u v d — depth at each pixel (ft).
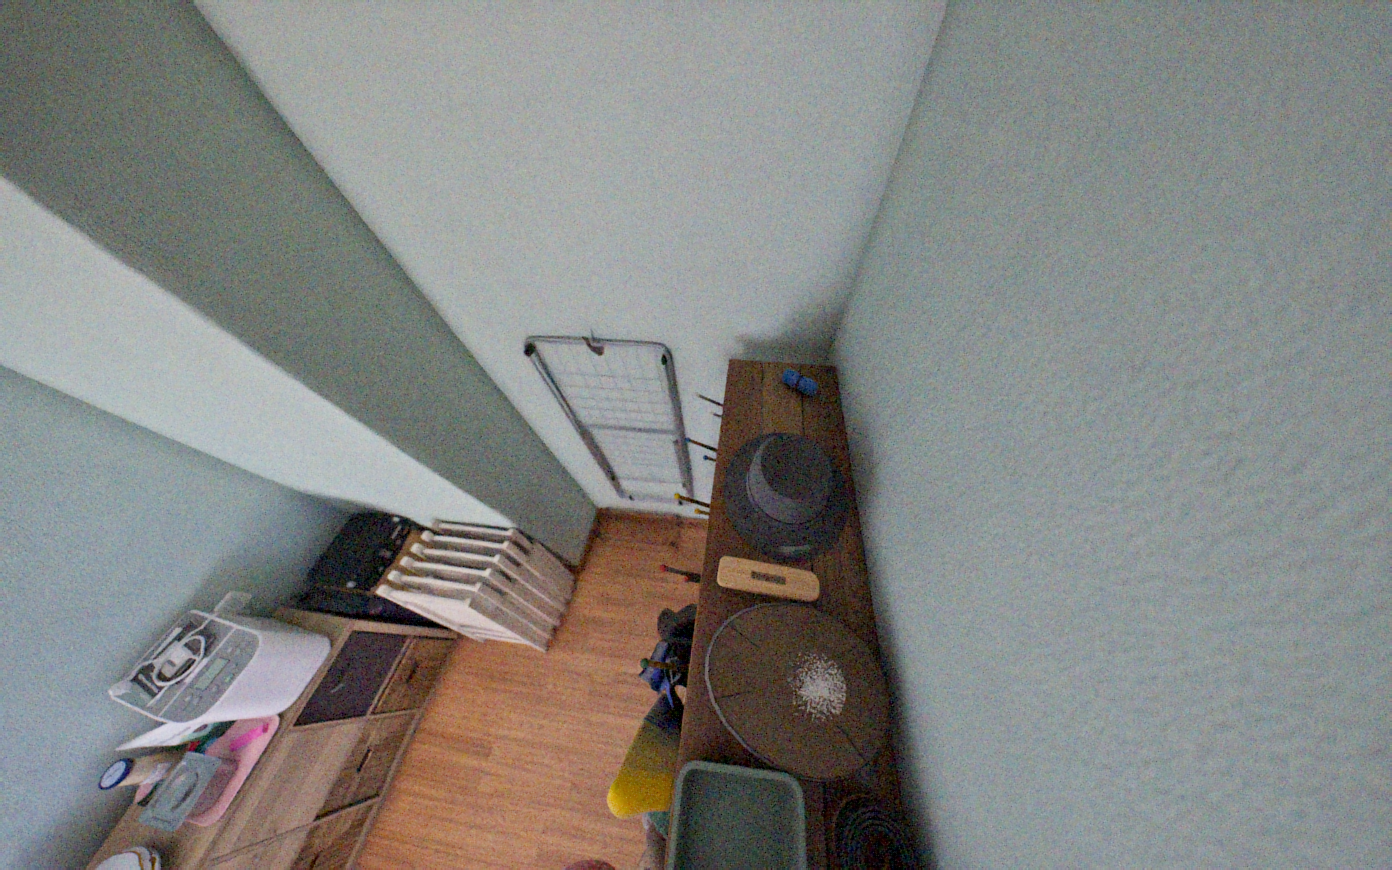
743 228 2.435
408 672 5.476
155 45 1.639
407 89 1.978
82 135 1.472
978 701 1.019
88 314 1.980
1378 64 0.405
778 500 1.870
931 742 1.226
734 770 1.305
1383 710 0.373
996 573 0.996
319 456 3.538
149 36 1.617
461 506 4.439
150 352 2.253
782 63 1.733
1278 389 0.482
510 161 2.242
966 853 1.003
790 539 2.019
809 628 1.589
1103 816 0.655
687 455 5.182
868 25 1.593
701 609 1.830
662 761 1.767
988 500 1.053
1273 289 0.493
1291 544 0.458
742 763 1.454
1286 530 0.463
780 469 2.027
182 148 1.769
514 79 1.896
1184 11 0.620
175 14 1.687
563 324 3.382
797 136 1.973
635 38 1.716
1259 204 0.512
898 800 1.374
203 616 3.719
